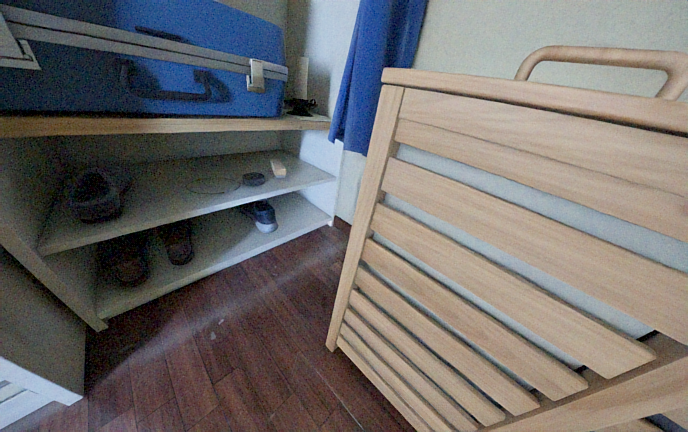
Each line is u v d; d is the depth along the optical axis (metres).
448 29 0.448
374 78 0.460
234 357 0.445
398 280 0.268
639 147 0.099
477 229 0.180
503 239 0.167
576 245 0.133
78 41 0.237
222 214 0.825
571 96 0.108
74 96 0.260
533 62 0.145
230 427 0.344
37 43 0.216
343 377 0.450
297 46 0.810
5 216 0.268
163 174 0.621
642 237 0.117
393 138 0.211
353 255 0.310
